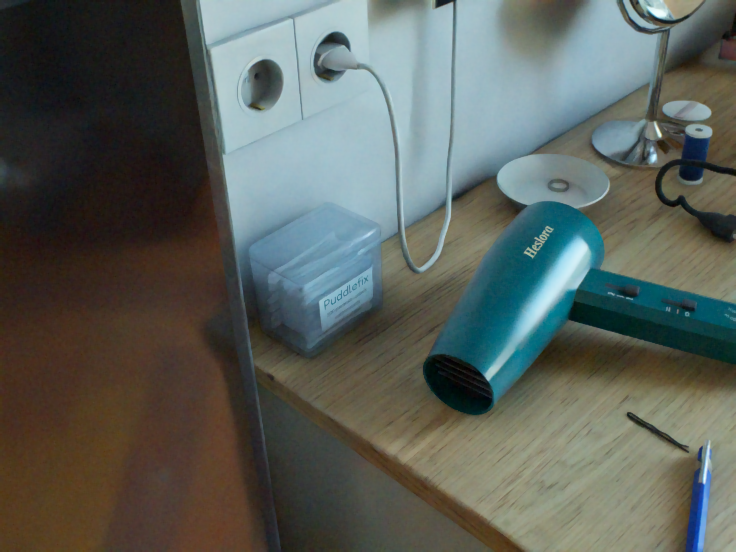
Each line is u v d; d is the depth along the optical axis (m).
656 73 0.937
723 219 0.836
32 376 0.358
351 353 0.720
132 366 0.394
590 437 0.636
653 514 0.579
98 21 0.319
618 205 0.889
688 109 1.048
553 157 0.931
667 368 0.692
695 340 0.673
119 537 0.431
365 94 0.761
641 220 0.865
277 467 0.798
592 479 0.605
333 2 0.685
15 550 0.387
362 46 0.722
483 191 0.920
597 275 0.701
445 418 0.657
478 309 0.651
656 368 0.693
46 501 0.389
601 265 0.806
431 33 0.792
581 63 0.996
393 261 0.824
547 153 0.982
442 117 0.851
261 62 0.676
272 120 0.683
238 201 0.703
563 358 0.706
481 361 0.624
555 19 0.924
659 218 0.866
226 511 0.484
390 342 0.730
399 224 0.724
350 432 0.654
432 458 0.626
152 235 0.374
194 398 0.431
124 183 0.354
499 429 0.646
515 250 0.687
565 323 0.697
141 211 0.365
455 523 0.606
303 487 0.778
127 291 0.376
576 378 0.687
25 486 0.377
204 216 0.391
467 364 0.648
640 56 1.089
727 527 0.569
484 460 0.622
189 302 0.404
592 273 0.702
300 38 0.671
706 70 1.147
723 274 0.789
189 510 0.461
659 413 0.653
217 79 0.630
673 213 0.873
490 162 0.941
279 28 0.653
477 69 0.861
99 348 0.377
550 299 0.668
